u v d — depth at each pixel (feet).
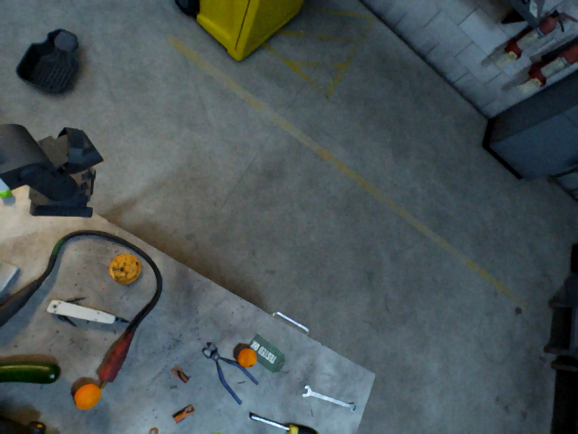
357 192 7.753
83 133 1.725
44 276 2.511
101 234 2.766
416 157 8.901
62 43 5.651
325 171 7.508
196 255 5.876
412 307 7.631
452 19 8.818
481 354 8.193
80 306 2.571
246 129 6.910
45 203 1.931
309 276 6.713
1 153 1.404
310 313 6.529
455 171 9.457
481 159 10.124
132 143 5.867
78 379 2.503
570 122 8.264
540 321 9.465
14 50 5.427
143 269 2.874
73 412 2.445
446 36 9.240
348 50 8.788
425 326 7.660
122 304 2.743
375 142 8.388
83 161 1.762
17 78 5.348
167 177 5.987
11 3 5.577
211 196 6.250
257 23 6.404
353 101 8.410
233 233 6.259
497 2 8.078
